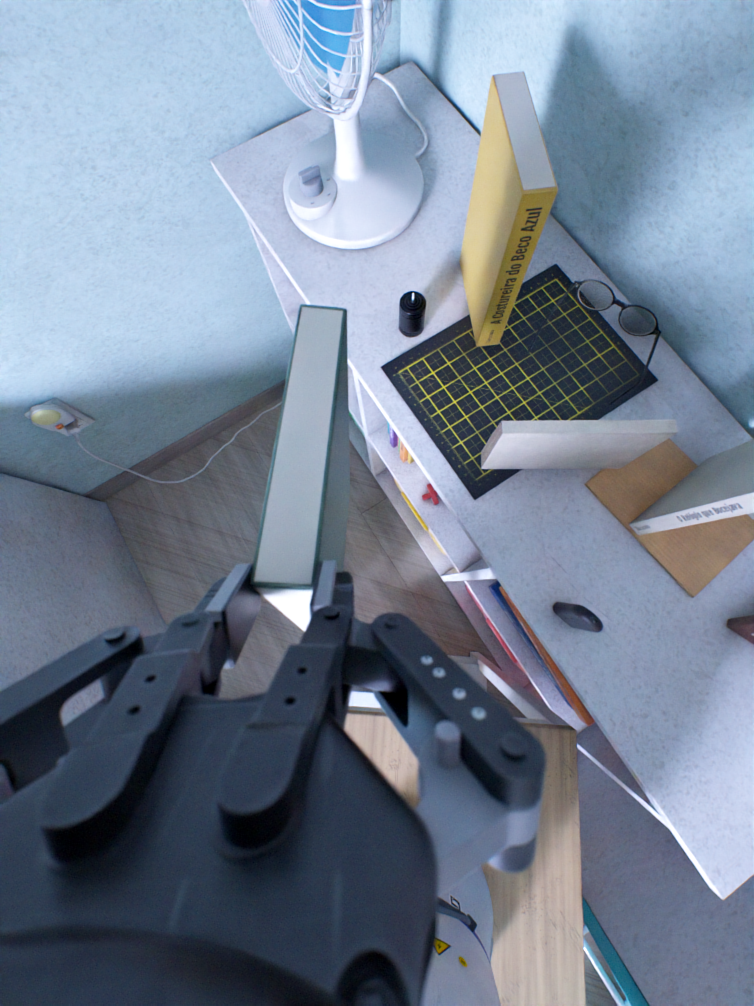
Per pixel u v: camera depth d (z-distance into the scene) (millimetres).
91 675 101
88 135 559
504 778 72
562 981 486
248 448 1341
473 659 1066
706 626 464
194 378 1079
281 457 176
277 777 64
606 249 558
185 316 898
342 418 240
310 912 54
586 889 615
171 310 866
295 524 164
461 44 579
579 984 485
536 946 494
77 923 53
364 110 641
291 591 159
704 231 444
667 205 461
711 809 424
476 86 596
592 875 630
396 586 1238
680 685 451
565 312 554
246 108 635
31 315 716
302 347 203
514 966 490
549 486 503
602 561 482
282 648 1201
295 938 52
